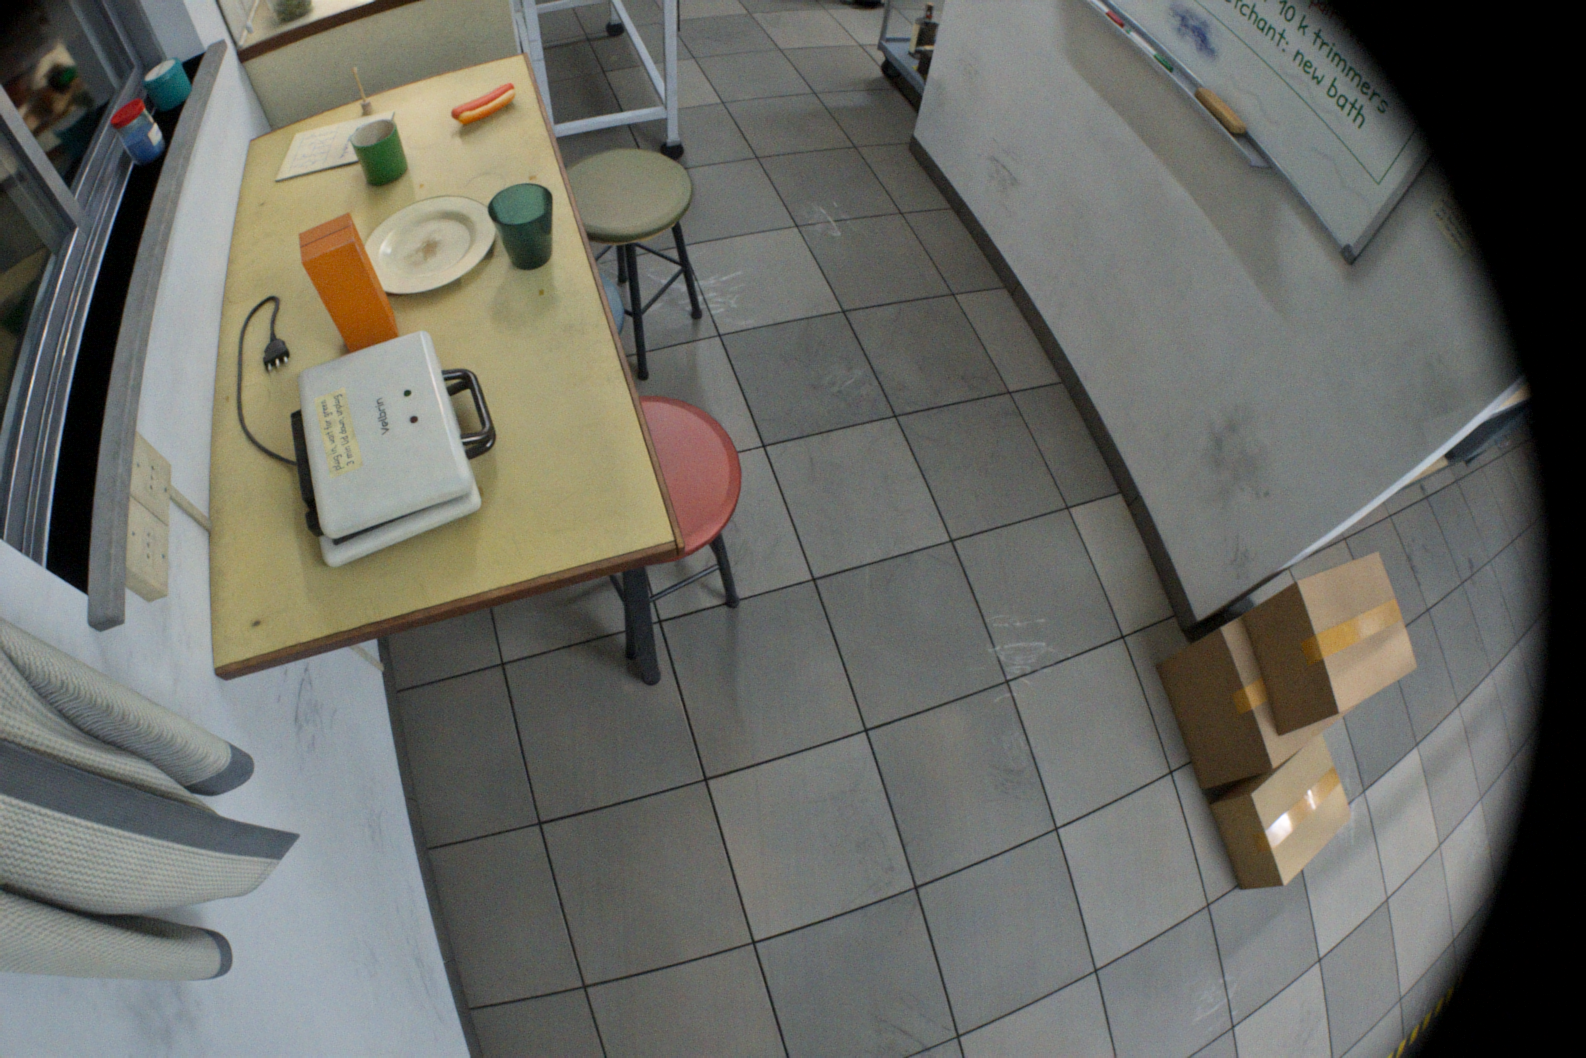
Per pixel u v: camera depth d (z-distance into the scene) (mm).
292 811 939
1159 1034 1266
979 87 1681
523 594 870
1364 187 718
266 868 570
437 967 1286
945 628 1615
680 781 1515
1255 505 1256
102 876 371
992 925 1389
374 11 1174
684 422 1257
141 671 666
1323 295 913
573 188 1472
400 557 873
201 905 644
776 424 1796
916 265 1984
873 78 2345
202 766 564
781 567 1670
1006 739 1525
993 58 1562
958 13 1598
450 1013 1255
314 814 1006
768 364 1858
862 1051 1310
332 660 1263
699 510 1200
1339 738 1475
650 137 2198
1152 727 1519
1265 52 779
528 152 1127
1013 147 1664
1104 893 1396
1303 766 1299
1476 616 1570
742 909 1425
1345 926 1295
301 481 818
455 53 1353
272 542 885
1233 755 1326
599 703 1573
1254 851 1300
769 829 1477
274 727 962
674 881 1445
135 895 406
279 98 1289
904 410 1809
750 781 1512
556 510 890
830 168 2136
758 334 1892
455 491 819
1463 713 1460
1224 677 1322
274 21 1165
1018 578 1652
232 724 842
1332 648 1078
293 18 1159
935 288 1953
